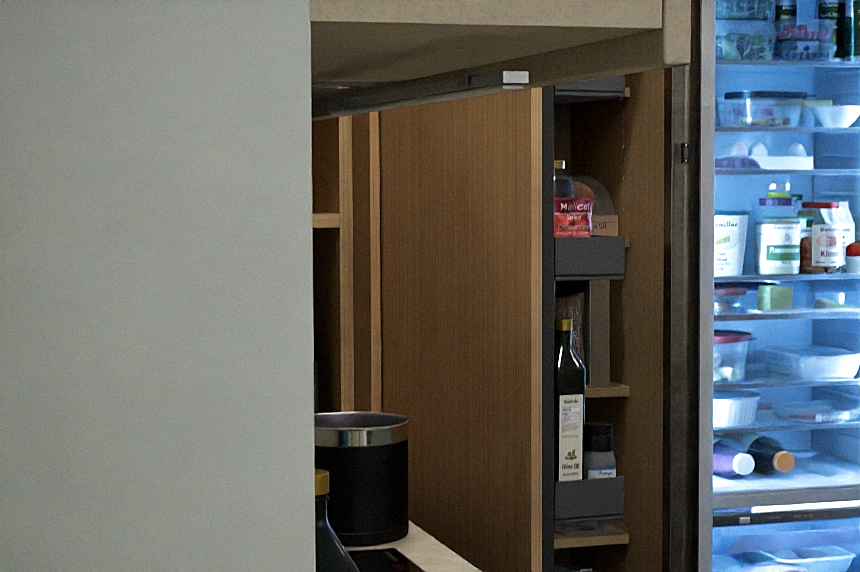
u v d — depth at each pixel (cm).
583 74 121.2
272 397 48.6
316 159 342.6
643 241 344.9
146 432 47.7
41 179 46.4
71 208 46.7
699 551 342.3
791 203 360.0
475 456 280.8
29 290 46.5
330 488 260.0
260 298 48.3
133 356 47.4
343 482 259.5
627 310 353.5
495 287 272.1
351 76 157.1
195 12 47.3
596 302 352.2
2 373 46.5
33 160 46.4
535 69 130.6
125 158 47.0
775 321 393.8
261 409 48.5
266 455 48.6
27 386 46.7
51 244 46.6
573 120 380.4
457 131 283.3
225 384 48.2
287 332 48.6
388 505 262.1
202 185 47.7
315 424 274.6
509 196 266.6
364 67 144.3
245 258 48.1
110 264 47.1
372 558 251.1
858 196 374.1
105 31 46.7
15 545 46.8
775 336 394.0
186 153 47.5
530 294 261.1
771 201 359.9
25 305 46.5
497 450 273.2
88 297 47.0
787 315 359.3
